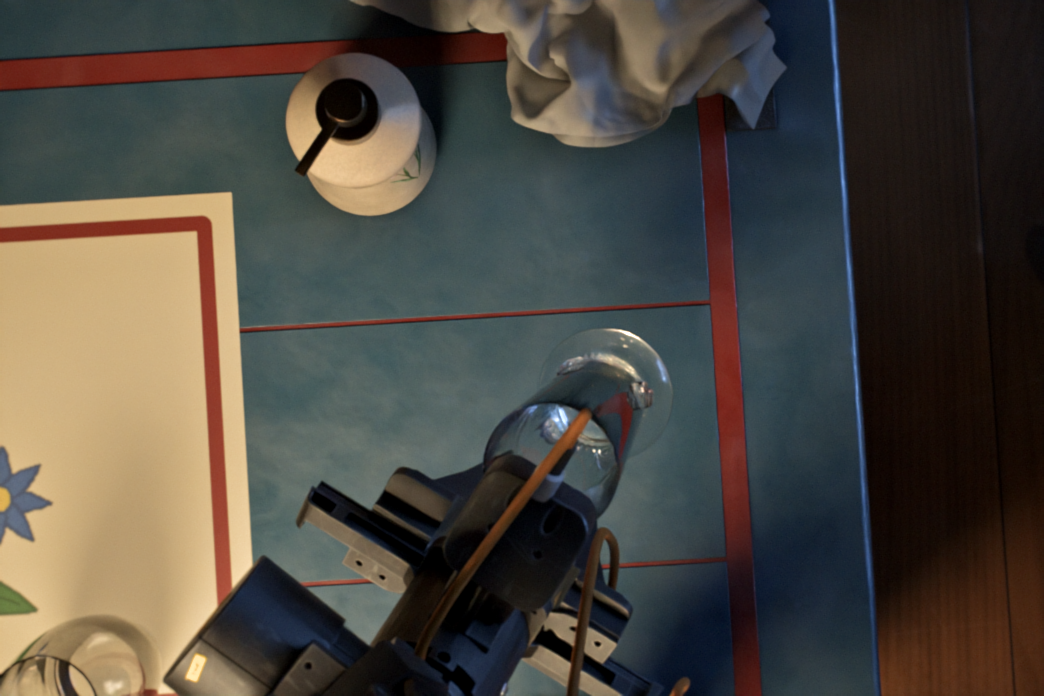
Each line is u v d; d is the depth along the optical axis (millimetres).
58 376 1043
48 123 1048
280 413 1042
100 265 1045
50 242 1045
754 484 1043
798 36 1051
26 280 1044
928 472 1592
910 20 1605
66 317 1044
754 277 1047
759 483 1043
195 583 1039
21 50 1051
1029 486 1591
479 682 739
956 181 1600
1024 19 1605
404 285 1044
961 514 1591
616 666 797
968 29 1605
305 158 875
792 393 1044
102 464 1041
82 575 1039
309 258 1045
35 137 1047
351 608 1038
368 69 919
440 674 726
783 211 1048
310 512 797
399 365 1043
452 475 827
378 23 1052
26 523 1040
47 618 1038
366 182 923
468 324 1044
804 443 1043
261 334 1044
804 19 1051
